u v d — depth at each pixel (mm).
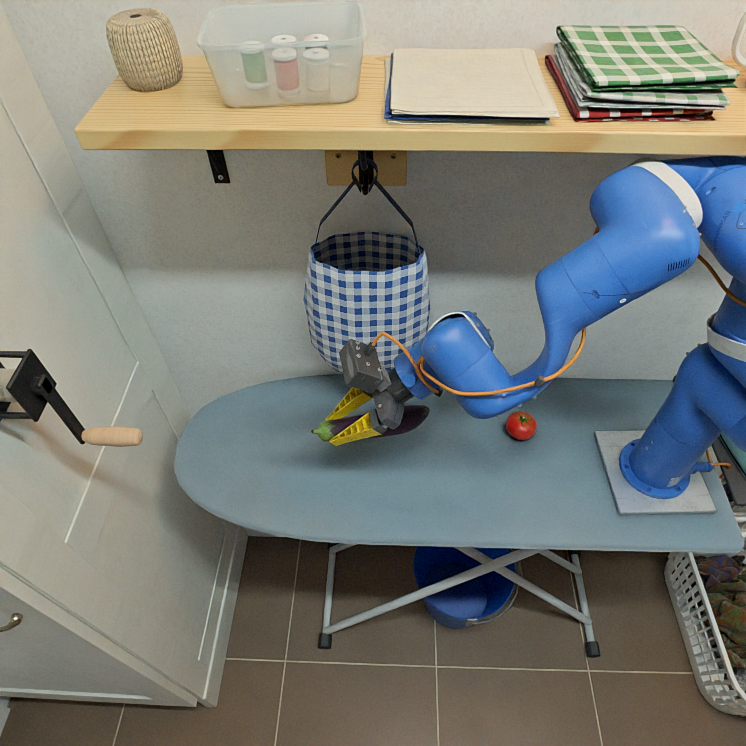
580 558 1815
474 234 910
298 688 1581
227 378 1231
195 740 1500
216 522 1568
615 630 1670
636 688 1568
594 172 816
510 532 959
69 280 831
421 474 1034
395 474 1035
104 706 1553
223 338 1129
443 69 634
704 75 546
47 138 758
